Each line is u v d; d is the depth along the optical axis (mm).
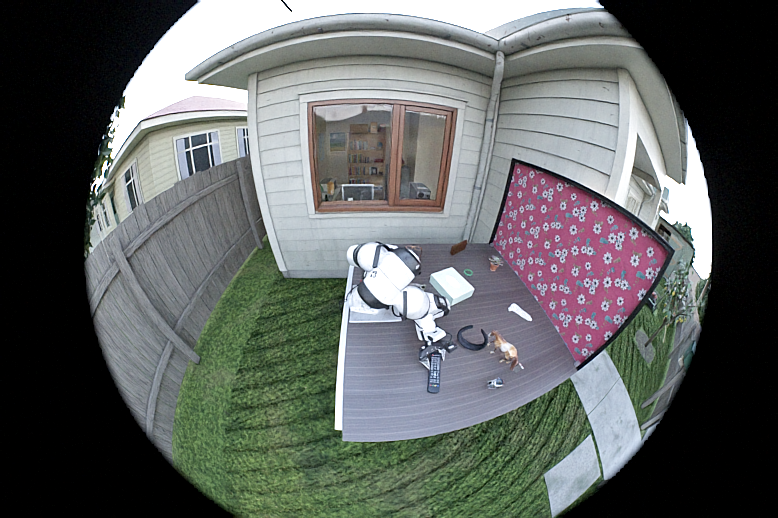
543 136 993
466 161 1754
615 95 285
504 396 596
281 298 1986
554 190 926
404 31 748
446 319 994
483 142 1591
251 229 2557
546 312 990
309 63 1035
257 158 1415
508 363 740
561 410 868
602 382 894
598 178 626
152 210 658
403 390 657
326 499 382
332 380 1297
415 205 1989
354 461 730
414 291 562
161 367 458
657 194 675
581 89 505
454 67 1203
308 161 1549
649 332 1009
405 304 540
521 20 422
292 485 410
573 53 328
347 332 888
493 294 1163
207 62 413
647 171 742
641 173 900
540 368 680
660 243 224
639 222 347
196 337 1137
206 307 1430
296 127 1362
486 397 607
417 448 855
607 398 686
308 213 1855
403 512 349
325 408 1074
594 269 646
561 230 898
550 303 965
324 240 2069
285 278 2258
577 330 704
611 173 514
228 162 1806
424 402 611
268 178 1567
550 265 994
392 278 524
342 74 1163
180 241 1092
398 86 1296
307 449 737
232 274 2061
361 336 877
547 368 670
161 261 804
